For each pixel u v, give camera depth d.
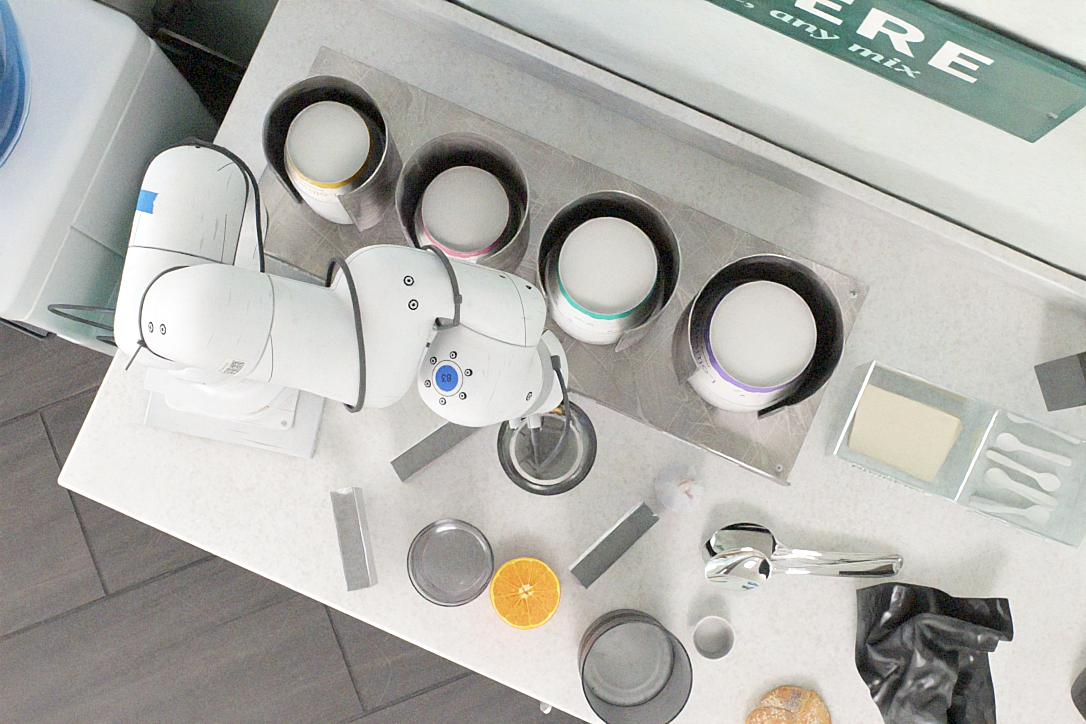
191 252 1.342
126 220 2.028
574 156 1.846
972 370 1.835
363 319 1.319
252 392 1.739
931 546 1.821
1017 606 1.817
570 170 1.844
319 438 1.827
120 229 2.021
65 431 2.725
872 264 1.843
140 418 1.827
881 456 1.814
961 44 1.238
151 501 1.821
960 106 1.370
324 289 1.330
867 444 1.815
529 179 1.844
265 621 2.705
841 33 1.325
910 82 1.366
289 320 1.291
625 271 1.672
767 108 1.665
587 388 1.828
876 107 1.514
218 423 1.813
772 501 1.824
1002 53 1.221
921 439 1.816
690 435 1.825
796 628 1.814
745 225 1.845
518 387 1.400
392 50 1.857
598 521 1.822
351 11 1.860
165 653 2.701
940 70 1.309
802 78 1.525
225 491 1.822
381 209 1.791
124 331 1.344
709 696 1.809
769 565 1.800
